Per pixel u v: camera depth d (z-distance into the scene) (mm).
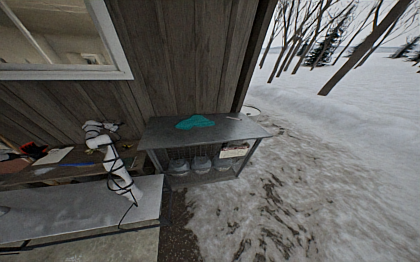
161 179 1069
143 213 830
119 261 1025
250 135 1019
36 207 848
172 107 1275
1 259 1020
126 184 738
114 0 677
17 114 1047
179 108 1301
